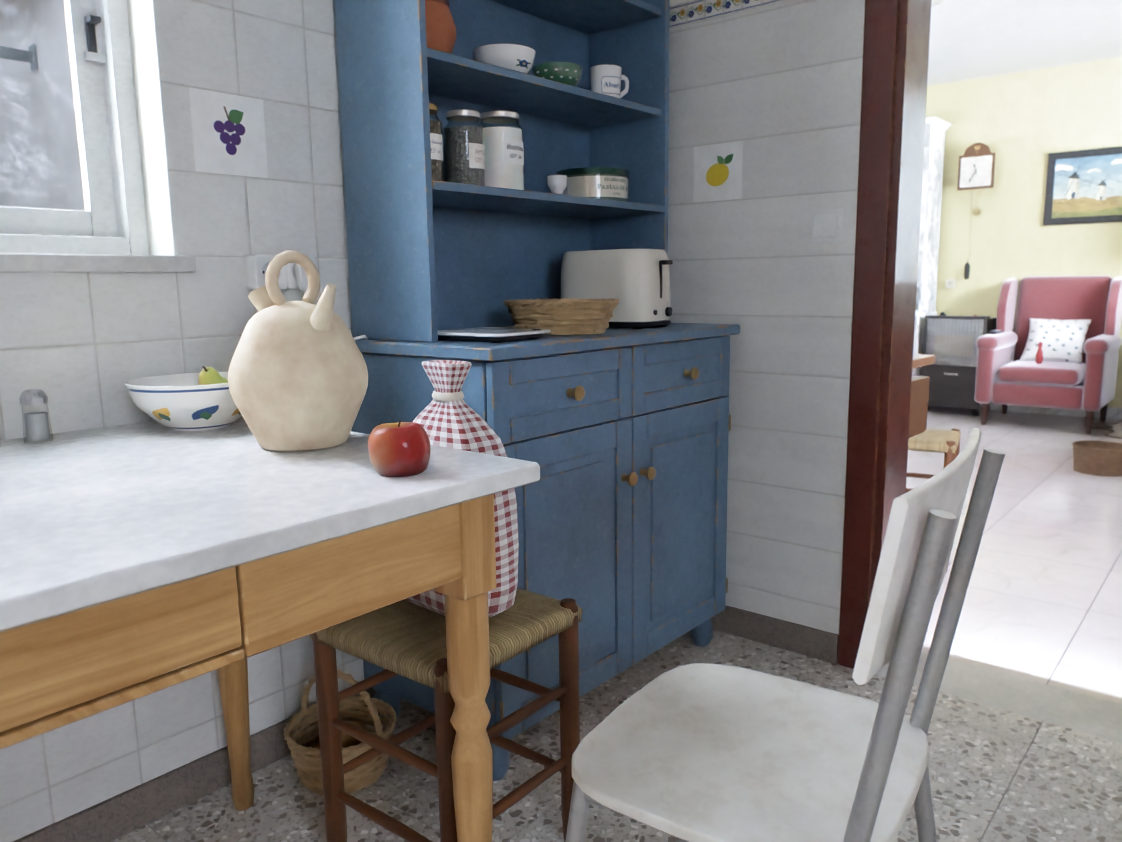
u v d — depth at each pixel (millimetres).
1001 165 6130
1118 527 3348
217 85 1548
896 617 727
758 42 2104
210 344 1585
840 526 2137
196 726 1635
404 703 2019
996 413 6205
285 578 876
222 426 1404
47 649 706
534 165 2179
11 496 955
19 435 1354
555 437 1676
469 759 1129
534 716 1708
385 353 1681
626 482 1880
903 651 711
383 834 1537
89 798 1492
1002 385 5590
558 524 1711
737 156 2181
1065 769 1708
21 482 1024
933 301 6484
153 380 1453
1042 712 1933
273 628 871
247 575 843
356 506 891
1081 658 2204
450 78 1750
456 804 1154
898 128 1925
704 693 1104
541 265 2236
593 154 2338
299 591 891
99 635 738
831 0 1975
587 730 1885
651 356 1909
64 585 669
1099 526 3365
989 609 2539
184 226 1526
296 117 1676
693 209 2285
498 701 1632
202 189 1545
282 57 1641
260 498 930
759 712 1054
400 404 1698
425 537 1021
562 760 1462
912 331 2107
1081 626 2406
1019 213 6098
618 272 2020
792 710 1057
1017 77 5989
